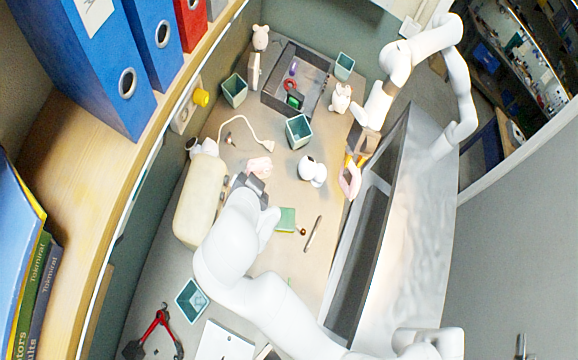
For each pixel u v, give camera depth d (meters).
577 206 0.513
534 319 0.653
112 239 0.222
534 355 0.577
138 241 0.648
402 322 0.794
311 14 1.041
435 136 1.156
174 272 0.723
